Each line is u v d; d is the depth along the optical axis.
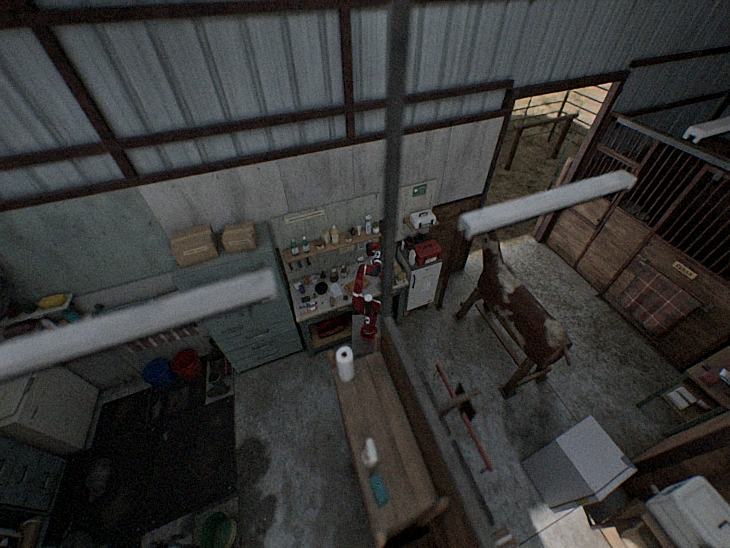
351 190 3.269
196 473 3.167
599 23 3.161
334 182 3.124
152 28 1.969
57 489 3.090
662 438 3.369
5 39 1.752
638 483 2.890
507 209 1.568
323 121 2.740
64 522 2.904
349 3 2.203
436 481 1.677
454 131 3.279
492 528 2.859
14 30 1.740
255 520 2.911
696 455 2.351
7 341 2.888
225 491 3.060
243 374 3.910
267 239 2.927
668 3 3.362
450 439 3.377
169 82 2.162
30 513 2.787
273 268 2.939
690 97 4.576
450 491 1.473
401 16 0.900
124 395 3.736
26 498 2.750
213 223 2.911
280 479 3.134
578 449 2.548
